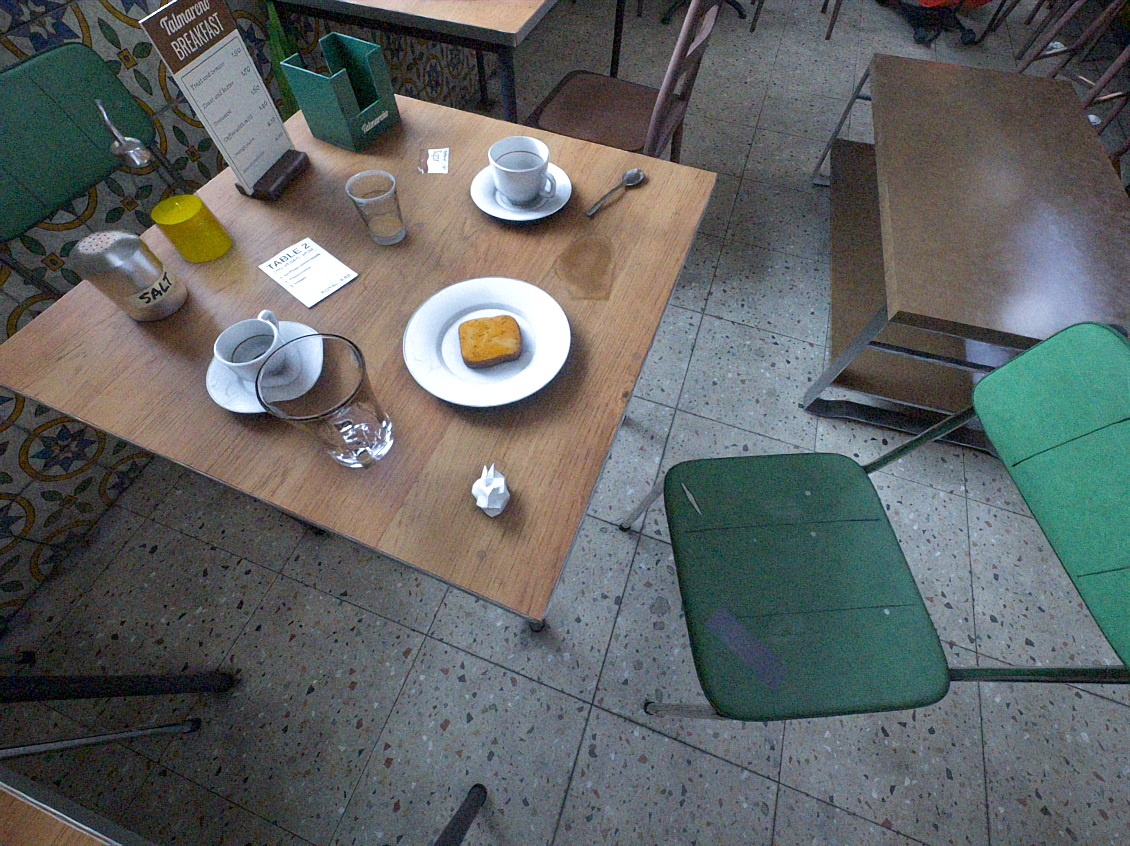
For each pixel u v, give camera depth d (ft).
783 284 5.357
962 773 3.139
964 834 2.983
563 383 1.719
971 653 3.500
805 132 6.898
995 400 1.927
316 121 2.354
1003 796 3.082
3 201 2.377
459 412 1.652
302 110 2.340
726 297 5.244
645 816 3.002
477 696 3.313
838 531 2.433
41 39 2.724
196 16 1.751
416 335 1.749
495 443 1.594
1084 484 1.624
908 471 4.226
